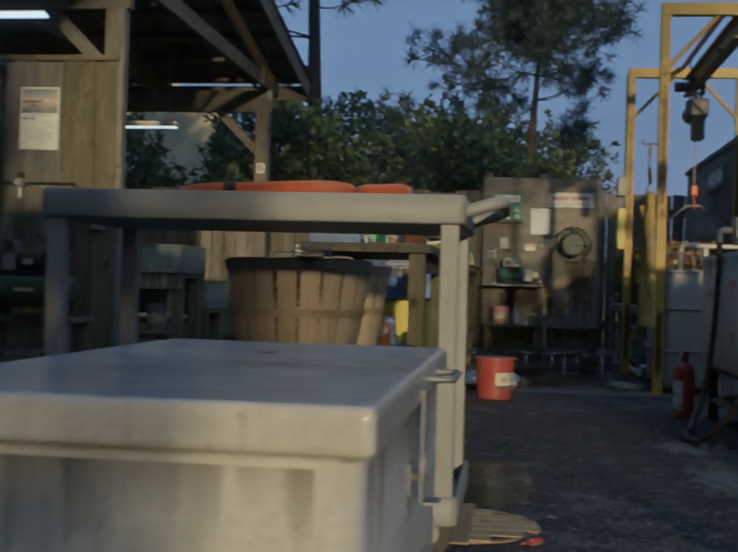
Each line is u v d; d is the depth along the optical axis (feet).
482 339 39.083
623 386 24.729
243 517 3.082
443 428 7.120
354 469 3.081
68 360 4.402
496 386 20.938
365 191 7.540
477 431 16.167
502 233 38.970
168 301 30.742
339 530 3.057
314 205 7.202
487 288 39.015
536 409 19.405
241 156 45.922
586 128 100.677
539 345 38.824
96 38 36.409
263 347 5.682
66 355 4.684
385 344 12.802
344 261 10.831
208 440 3.047
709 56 25.975
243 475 3.083
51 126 24.284
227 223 7.747
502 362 20.939
